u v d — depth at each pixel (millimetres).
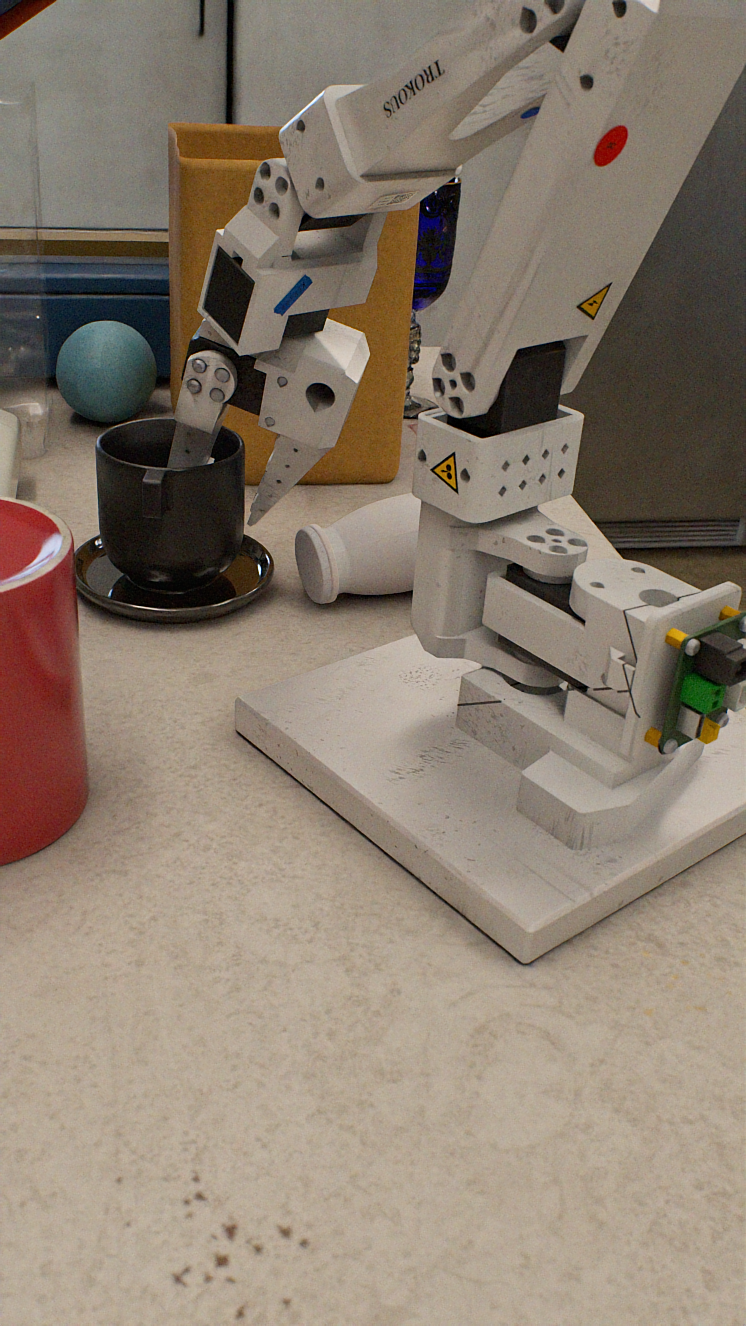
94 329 723
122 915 383
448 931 387
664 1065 345
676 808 424
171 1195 299
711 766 447
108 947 371
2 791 385
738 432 2642
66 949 369
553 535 433
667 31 316
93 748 459
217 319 475
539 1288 284
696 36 325
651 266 2416
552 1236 296
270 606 564
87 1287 277
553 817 403
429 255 741
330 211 429
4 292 764
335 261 469
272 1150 313
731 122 2301
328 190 416
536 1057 345
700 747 448
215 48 2125
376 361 659
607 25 319
